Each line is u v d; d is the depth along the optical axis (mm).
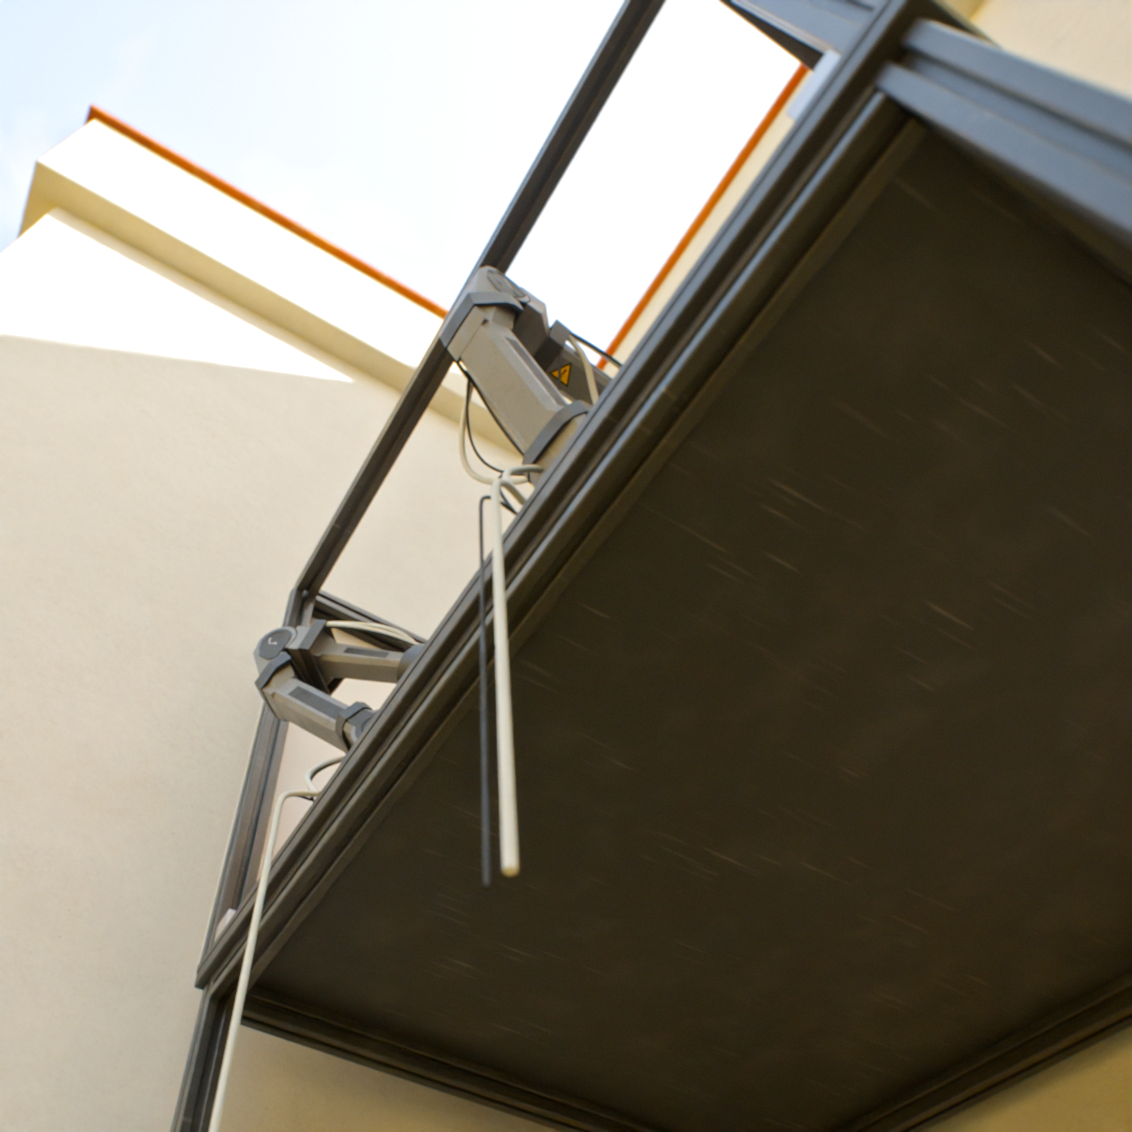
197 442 2242
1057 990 1116
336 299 3019
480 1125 1399
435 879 1047
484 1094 1268
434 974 1160
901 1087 1268
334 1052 1220
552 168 1333
